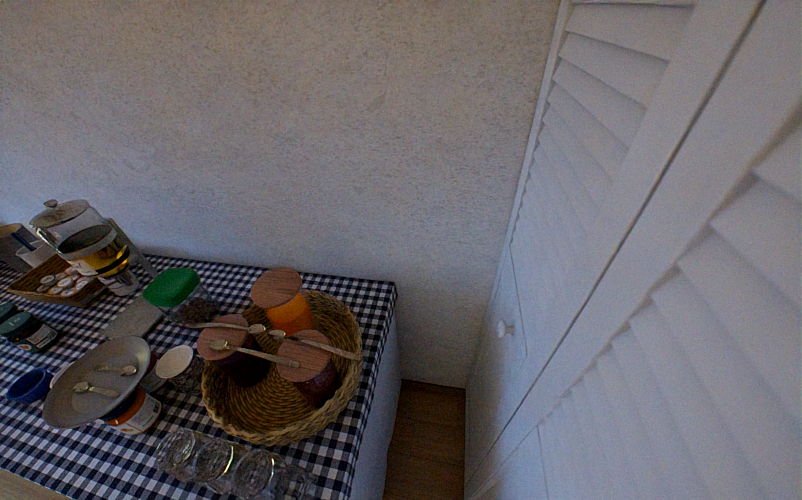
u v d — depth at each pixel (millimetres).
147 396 564
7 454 545
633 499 178
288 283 556
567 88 343
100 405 512
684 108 157
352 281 852
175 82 574
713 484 125
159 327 769
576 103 327
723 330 133
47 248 968
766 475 105
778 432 105
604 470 213
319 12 447
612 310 215
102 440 557
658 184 179
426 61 464
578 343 264
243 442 543
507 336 552
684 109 157
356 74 499
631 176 204
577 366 262
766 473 105
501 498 488
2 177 920
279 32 477
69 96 648
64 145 759
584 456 243
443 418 1200
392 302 820
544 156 431
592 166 277
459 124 520
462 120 514
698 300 148
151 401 570
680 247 155
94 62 578
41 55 591
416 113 523
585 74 307
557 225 357
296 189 697
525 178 510
